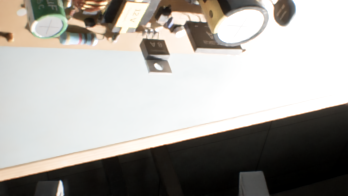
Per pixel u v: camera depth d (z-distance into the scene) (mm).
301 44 330
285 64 341
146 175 2044
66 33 263
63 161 352
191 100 341
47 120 318
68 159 352
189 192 2229
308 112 2032
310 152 2265
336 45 341
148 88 322
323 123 2122
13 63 277
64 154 349
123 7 239
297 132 2116
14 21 253
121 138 351
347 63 358
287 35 321
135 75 310
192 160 2054
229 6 239
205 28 279
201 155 2046
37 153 338
